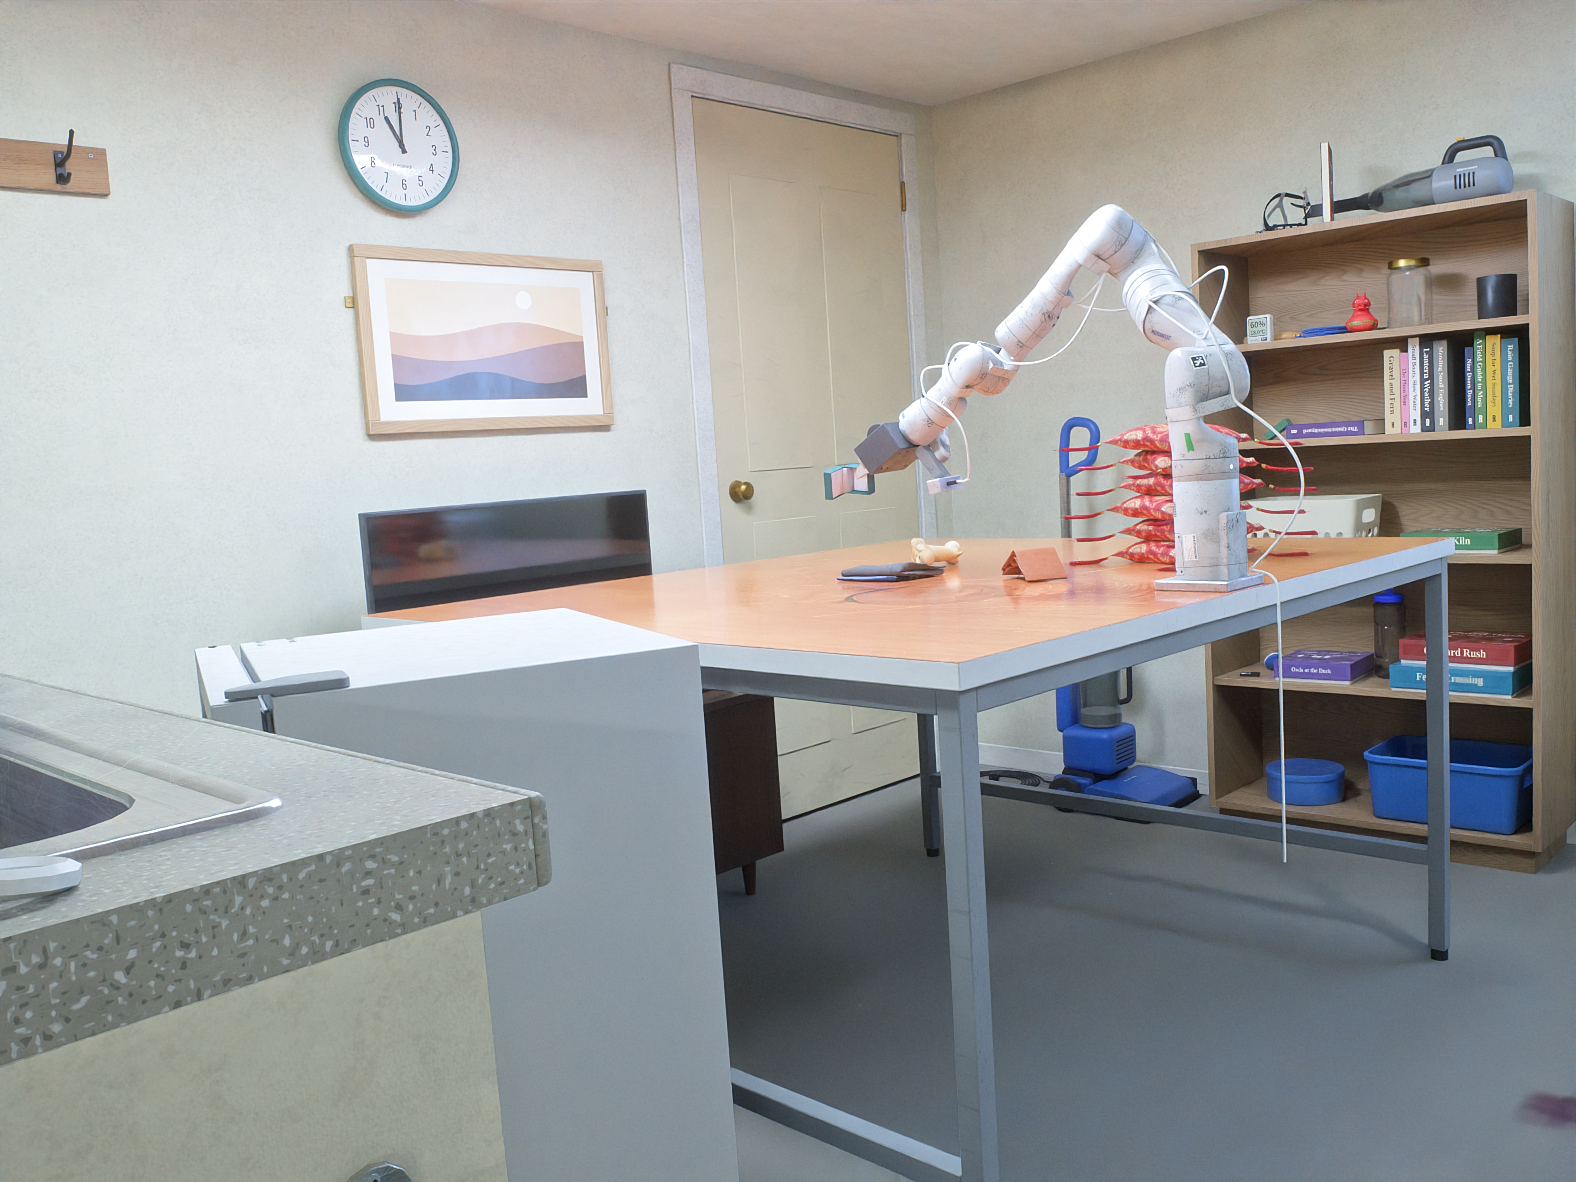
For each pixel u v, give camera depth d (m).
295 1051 0.462
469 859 0.511
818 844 3.592
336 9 2.780
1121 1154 1.936
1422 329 3.001
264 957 0.453
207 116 2.595
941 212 4.228
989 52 3.657
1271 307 3.511
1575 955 2.520
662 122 3.425
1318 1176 1.840
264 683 1.182
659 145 3.420
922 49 3.592
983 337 4.176
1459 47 3.135
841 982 2.643
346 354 2.822
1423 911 2.806
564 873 1.289
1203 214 3.630
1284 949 2.656
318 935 0.467
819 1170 1.948
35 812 0.652
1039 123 3.946
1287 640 3.592
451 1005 0.506
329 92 2.775
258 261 2.679
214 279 2.616
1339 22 3.318
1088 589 2.009
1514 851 3.004
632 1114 1.337
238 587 2.669
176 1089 0.432
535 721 1.267
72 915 0.412
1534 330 2.831
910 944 2.823
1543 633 2.907
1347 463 3.423
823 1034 2.410
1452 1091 2.045
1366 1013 2.341
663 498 3.463
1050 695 4.165
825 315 3.885
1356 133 3.325
